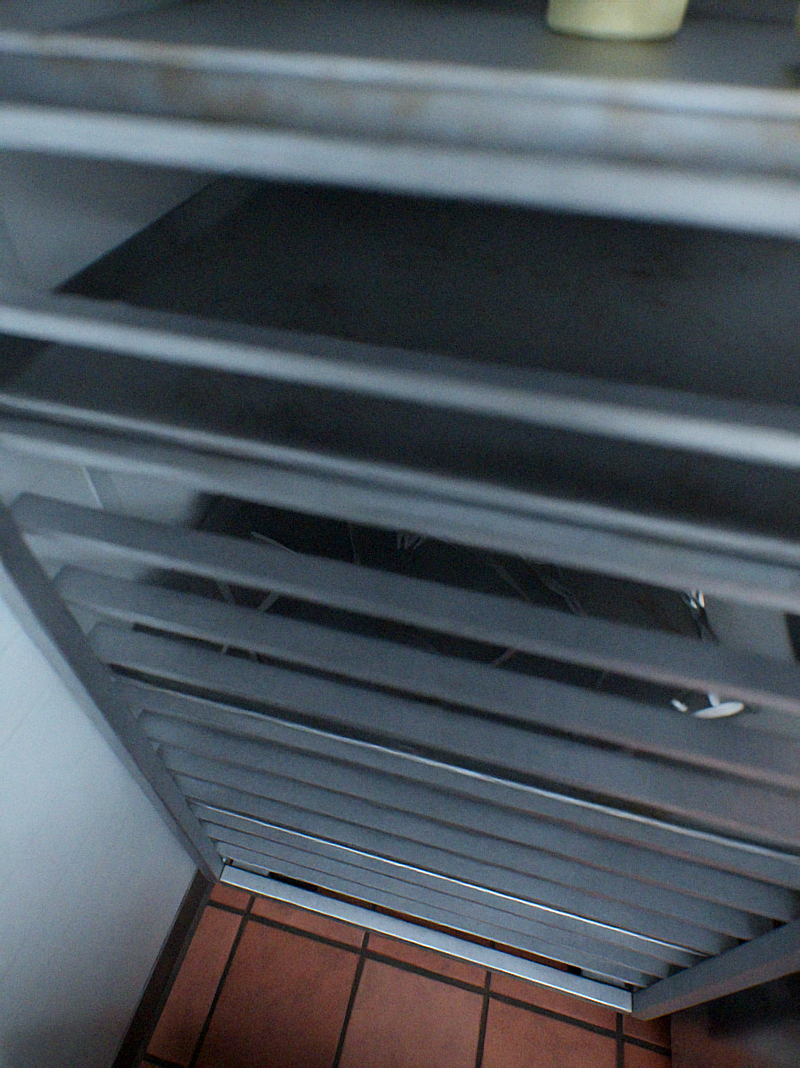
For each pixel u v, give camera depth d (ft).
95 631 1.693
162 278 1.555
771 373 1.300
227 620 1.428
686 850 1.542
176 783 2.386
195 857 2.723
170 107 0.679
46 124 0.662
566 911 2.261
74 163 1.494
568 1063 2.966
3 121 0.672
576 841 1.806
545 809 1.627
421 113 0.612
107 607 1.418
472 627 1.103
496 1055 2.981
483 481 1.035
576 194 0.579
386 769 1.669
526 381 0.804
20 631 1.629
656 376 1.281
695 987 2.138
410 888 2.591
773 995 2.035
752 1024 2.120
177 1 1.469
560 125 0.589
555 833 1.820
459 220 1.890
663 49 1.173
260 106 0.649
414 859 2.216
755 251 1.770
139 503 2.052
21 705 1.689
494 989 3.160
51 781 1.886
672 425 0.720
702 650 1.106
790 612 2.083
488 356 1.322
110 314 0.906
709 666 1.082
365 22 1.342
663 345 1.373
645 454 1.096
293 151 0.616
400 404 1.188
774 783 1.686
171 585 2.054
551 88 0.549
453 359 0.839
